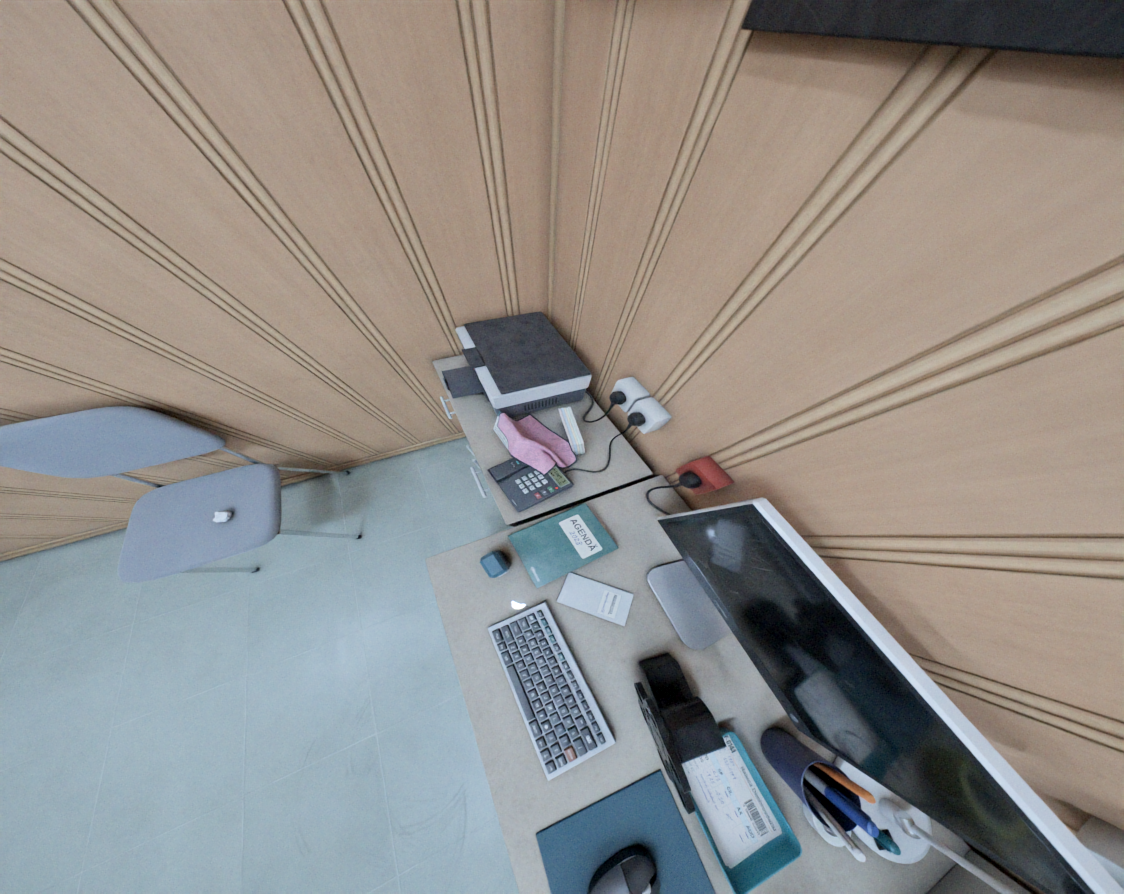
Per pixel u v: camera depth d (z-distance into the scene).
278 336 0.707
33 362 0.580
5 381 0.595
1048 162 0.168
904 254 0.231
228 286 0.575
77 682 0.986
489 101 0.463
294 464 1.285
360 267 0.626
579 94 0.444
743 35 0.255
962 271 0.210
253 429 0.984
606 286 0.610
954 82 0.181
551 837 0.412
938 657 0.350
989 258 0.198
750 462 0.476
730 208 0.329
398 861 0.808
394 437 1.370
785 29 0.221
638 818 0.425
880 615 0.393
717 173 0.324
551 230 0.691
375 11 0.359
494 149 0.521
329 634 1.089
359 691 1.003
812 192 0.263
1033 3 0.145
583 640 0.546
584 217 0.570
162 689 0.985
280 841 0.818
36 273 0.467
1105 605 0.222
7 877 0.767
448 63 0.415
